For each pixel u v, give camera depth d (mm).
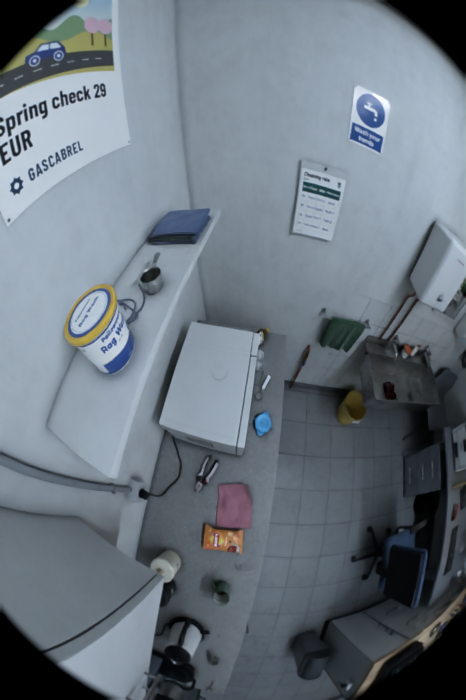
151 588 195
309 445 1679
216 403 737
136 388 311
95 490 401
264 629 690
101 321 246
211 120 548
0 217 101
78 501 321
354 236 783
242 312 1392
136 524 620
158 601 205
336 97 353
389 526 1063
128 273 485
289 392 1979
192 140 623
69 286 312
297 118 479
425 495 980
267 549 1192
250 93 438
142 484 627
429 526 831
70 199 250
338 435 1699
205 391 763
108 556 226
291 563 1091
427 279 612
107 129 258
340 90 321
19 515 114
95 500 392
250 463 849
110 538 424
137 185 456
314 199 713
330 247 874
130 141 352
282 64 311
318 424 1780
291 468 1579
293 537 1231
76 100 131
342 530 1186
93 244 358
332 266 951
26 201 145
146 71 247
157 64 261
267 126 536
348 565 961
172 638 253
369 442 1610
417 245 644
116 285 461
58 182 201
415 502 1077
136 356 345
